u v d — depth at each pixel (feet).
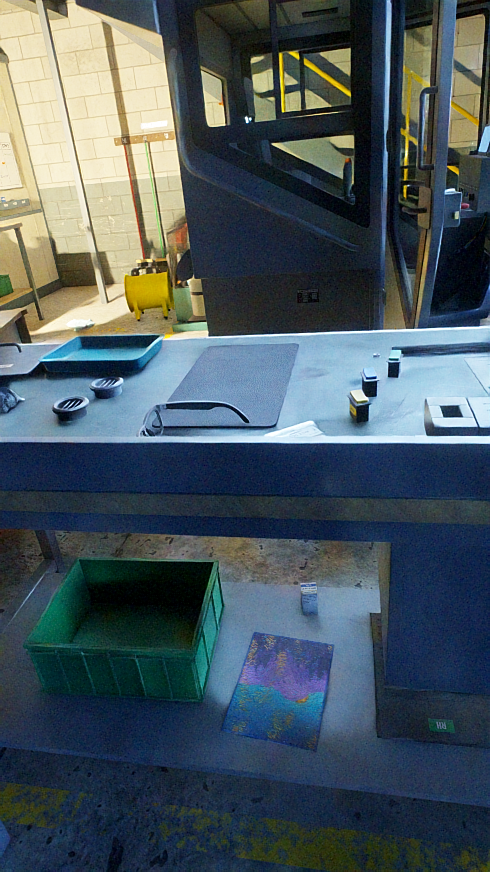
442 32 4.819
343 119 7.322
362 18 6.776
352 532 2.496
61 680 4.148
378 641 4.326
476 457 2.104
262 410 3.096
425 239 5.744
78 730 3.932
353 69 7.094
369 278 8.633
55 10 17.629
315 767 3.541
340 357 3.791
